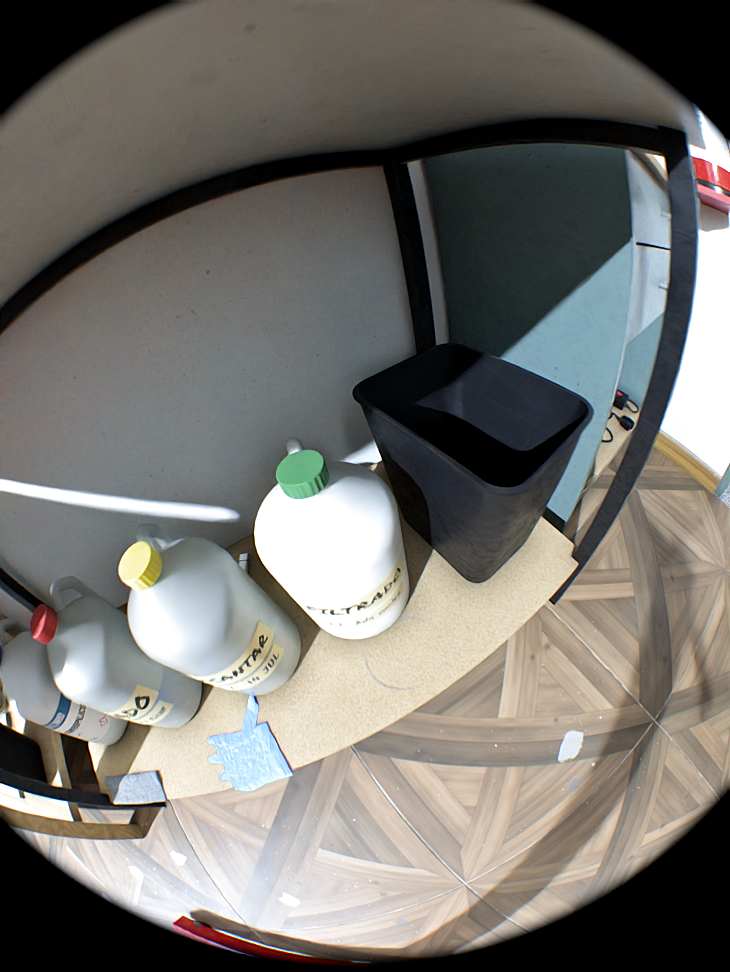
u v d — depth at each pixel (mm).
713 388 431
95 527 457
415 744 411
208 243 339
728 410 397
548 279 344
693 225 79
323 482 305
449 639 408
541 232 302
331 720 351
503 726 392
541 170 229
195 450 503
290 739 334
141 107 54
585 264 275
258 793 359
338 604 335
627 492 293
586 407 307
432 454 323
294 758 311
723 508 465
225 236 344
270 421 550
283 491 314
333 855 243
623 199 164
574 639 464
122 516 482
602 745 277
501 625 401
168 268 330
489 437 499
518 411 420
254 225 354
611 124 74
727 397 389
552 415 368
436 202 421
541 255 328
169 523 545
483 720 413
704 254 266
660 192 181
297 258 415
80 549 455
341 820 308
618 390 725
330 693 383
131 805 230
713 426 468
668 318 159
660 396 206
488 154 271
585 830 142
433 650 402
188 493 537
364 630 407
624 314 264
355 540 304
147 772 270
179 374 424
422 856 220
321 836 281
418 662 394
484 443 516
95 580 504
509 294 426
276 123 152
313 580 299
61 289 251
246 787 274
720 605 315
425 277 477
